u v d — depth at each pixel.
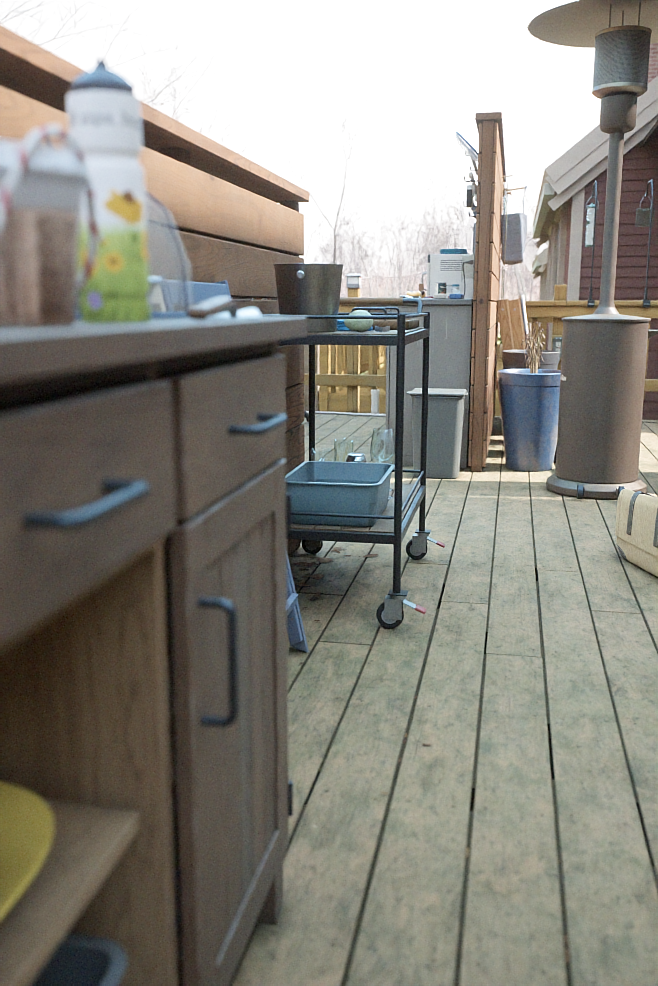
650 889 1.433
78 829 0.848
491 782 1.752
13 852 0.790
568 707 2.078
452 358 4.989
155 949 0.910
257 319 1.011
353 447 5.816
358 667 2.304
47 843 0.782
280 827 1.260
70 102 0.795
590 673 2.269
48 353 0.549
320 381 7.580
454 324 4.952
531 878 1.460
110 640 0.853
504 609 2.744
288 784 1.295
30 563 0.567
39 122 1.425
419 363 5.027
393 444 5.141
